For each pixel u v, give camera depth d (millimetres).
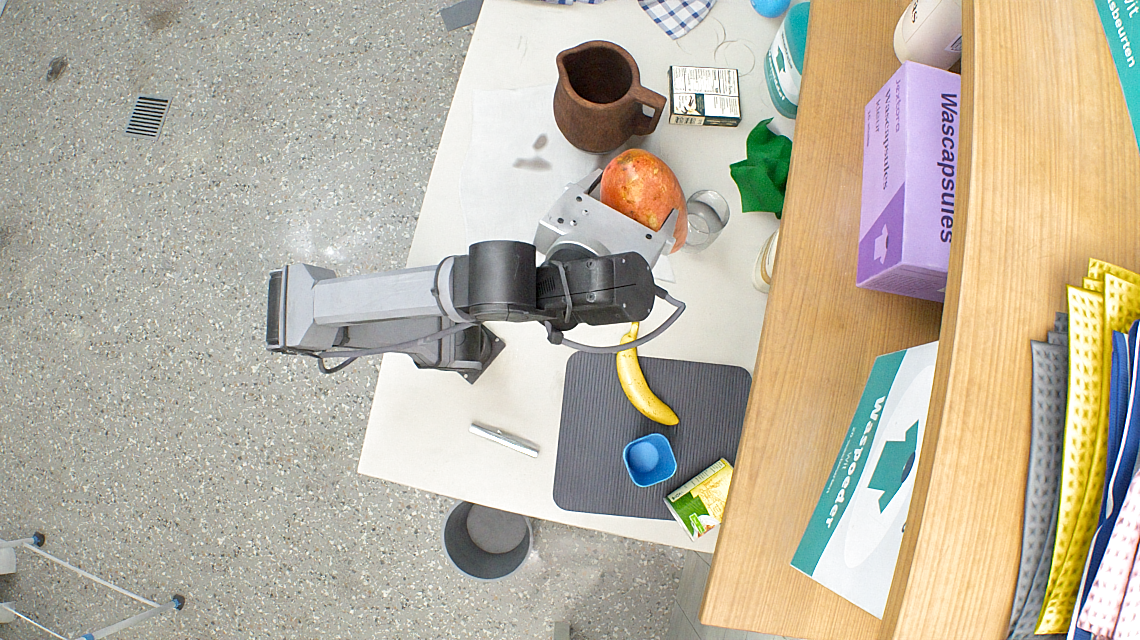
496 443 1112
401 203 2102
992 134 300
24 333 2044
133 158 2119
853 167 671
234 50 2166
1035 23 308
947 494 280
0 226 2090
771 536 628
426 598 1963
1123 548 212
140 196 2103
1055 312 287
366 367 2043
